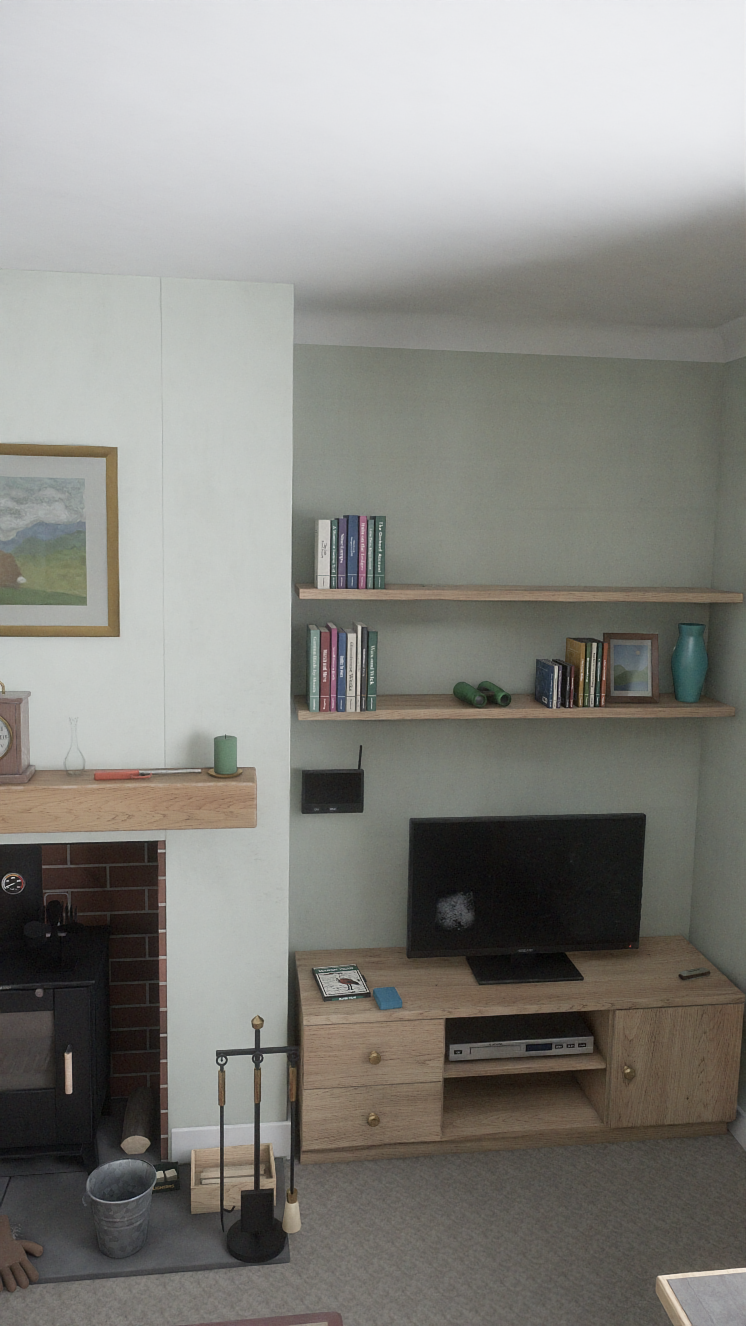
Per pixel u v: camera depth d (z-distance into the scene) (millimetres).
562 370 3003
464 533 3027
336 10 1162
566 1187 2735
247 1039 2765
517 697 3051
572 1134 2915
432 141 1557
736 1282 1419
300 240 2124
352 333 2896
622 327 2956
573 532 3074
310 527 2960
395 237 2087
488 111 1439
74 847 2958
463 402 2974
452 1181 2751
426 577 3029
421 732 3091
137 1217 2408
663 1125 2921
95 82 1369
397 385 2941
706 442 3096
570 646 2973
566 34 1208
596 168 1660
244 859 2696
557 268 2313
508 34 1211
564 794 3184
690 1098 2897
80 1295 2323
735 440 3005
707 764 3182
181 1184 2686
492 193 1796
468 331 2929
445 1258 2463
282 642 2632
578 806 3196
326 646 2737
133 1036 3060
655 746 3206
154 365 2496
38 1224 2524
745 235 2023
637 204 1842
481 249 2166
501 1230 2564
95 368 2477
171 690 2608
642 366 3036
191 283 2482
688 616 3163
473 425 2988
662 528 3113
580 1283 2390
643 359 3033
